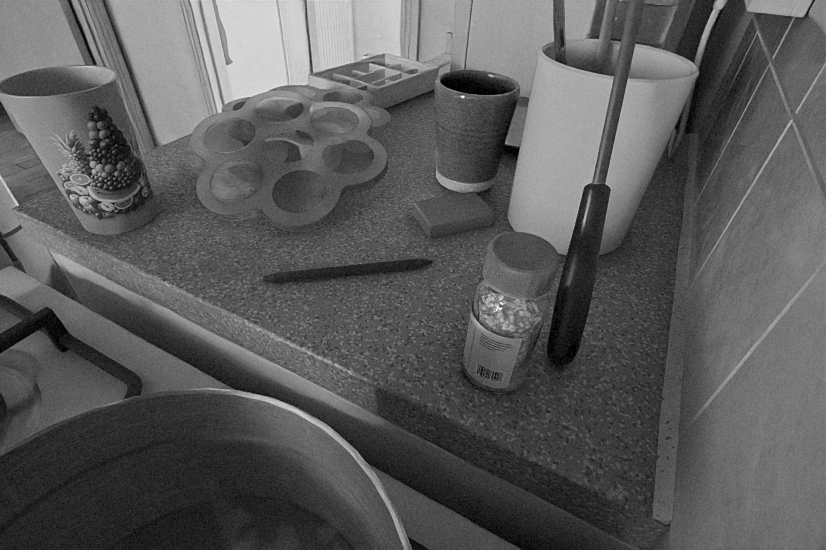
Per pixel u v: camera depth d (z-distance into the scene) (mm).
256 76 2692
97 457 186
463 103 409
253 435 200
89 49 2140
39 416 320
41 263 1459
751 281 239
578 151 342
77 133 340
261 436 199
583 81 313
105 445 185
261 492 234
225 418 193
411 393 286
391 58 768
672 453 257
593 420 276
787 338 179
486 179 470
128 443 190
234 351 369
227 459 214
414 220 441
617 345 325
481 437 267
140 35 1921
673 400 286
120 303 434
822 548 121
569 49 388
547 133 353
